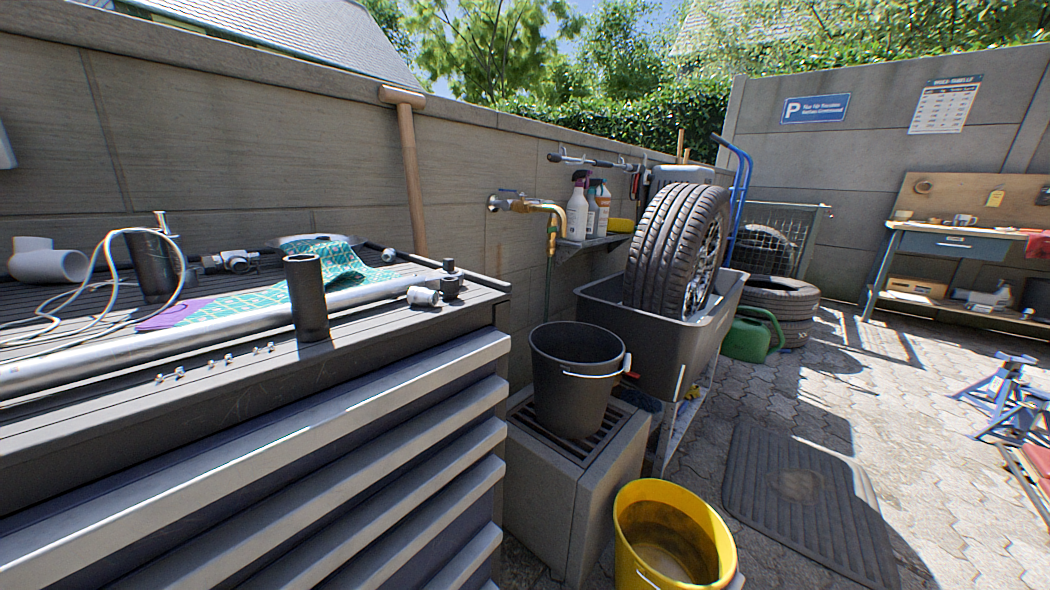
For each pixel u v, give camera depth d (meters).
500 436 0.472
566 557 0.916
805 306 2.244
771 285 2.745
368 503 0.355
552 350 1.120
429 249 0.949
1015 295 2.787
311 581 0.297
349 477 0.304
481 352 0.400
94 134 0.477
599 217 1.462
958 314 2.992
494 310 0.460
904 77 2.934
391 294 0.401
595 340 1.094
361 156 0.755
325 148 0.698
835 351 2.400
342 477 0.304
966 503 1.245
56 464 0.197
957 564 1.035
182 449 0.238
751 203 2.768
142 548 0.225
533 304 1.400
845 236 3.371
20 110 0.430
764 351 2.144
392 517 0.353
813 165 3.419
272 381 0.274
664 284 1.130
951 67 2.767
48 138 0.450
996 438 1.595
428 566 0.459
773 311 2.277
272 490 0.280
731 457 1.399
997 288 2.838
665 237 1.122
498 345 0.422
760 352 2.145
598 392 0.915
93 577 0.210
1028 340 2.751
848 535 1.100
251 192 0.623
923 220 2.973
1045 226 2.588
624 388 1.664
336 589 0.339
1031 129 2.578
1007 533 1.139
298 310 0.296
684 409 1.495
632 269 1.187
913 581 0.985
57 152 0.458
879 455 1.456
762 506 1.188
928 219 2.847
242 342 0.302
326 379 0.307
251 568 0.281
